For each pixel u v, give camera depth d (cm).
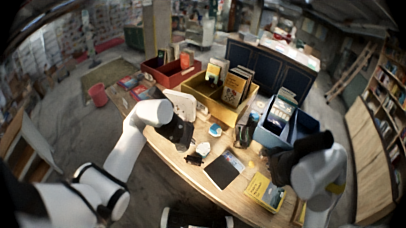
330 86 364.3
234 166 60.8
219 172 57.1
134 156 29.4
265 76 229.1
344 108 267.6
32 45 160.6
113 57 345.0
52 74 295.1
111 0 422.6
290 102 67.1
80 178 18.0
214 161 60.8
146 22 192.4
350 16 208.9
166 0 173.5
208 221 85.1
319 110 235.3
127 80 102.8
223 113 78.0
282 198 47.4
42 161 72.9
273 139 64.2
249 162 61.6
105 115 175.3
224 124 80.7
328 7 290.2
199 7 477.0
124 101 82.3
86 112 174.7
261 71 229.1
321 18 358.0
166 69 114.2
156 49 218.8
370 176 70.8
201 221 84.8
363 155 106.9
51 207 5.5
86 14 197.4
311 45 464.1
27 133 46.5
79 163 113.9
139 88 95.2
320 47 477.9
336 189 14.5
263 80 236.0
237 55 242.0
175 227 79.0
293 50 188.3
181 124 43.6
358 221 49.7
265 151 65.3
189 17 352.3
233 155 64.8
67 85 232.7
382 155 57.5
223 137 73.9
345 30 297.1
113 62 315.1
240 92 82.7
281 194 48.8
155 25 188.7
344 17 254.6
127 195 22.6
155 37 202.7
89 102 192.7
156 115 32.1
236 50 237.2
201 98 83.0
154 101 34.0
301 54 182.0
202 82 109.4
